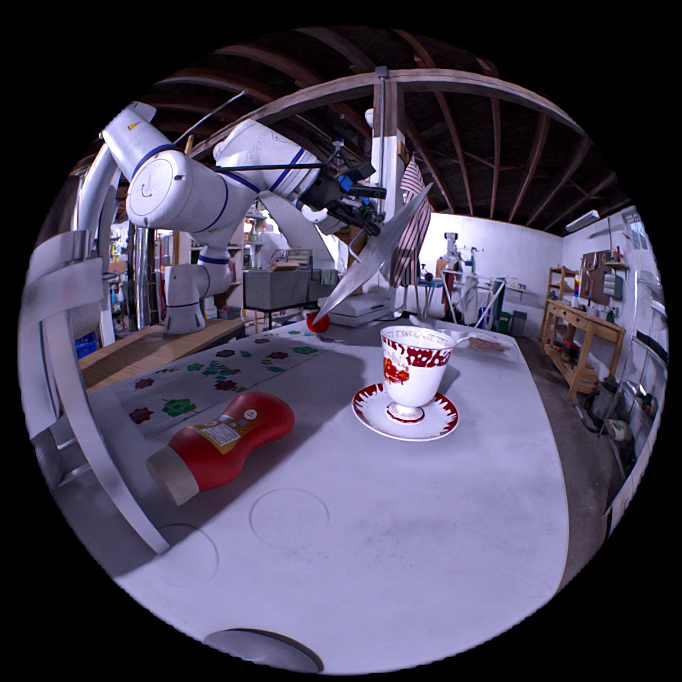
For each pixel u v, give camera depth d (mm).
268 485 231
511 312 4471
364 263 397
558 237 3470
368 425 311
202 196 237
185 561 124
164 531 145
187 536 150
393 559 158
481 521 185
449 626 81
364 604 116
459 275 4843
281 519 193
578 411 1610
